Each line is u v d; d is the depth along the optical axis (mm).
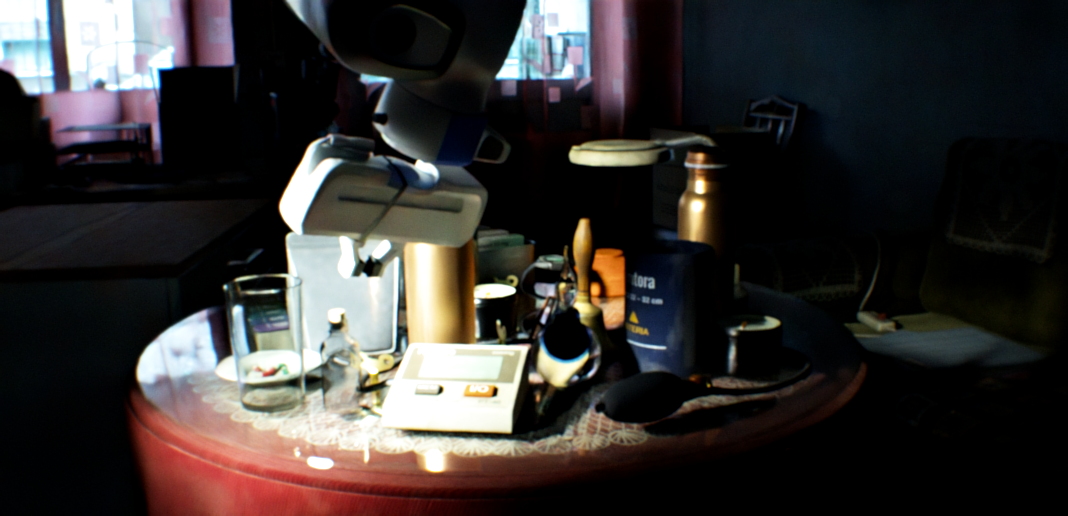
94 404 1532
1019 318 2193
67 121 3395
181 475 910
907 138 3060
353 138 828
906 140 3065
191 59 3572
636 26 4240
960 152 2391
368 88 4005
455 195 915
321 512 820
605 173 4214
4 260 1552
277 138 2610
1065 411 1759
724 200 1178
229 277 1817
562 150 4198
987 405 1801
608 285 1411
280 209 3927
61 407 1529
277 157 2823
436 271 997
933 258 2452
